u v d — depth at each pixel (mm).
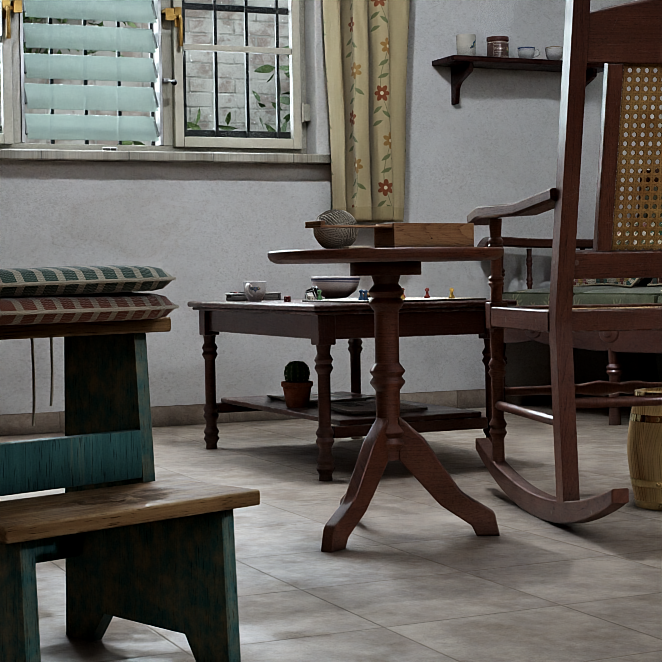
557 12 5893
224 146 5406
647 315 3109
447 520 3168
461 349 5758
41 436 5002
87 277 1885
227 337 5370
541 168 5881
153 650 2103
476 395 5780
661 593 2413
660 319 3114
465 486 3667
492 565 2673
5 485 1903
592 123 5972
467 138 5744
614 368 5023
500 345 3482
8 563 1748
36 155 4998
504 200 5817
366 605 2368
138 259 5229
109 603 2120
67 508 1823
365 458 2923
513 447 4460
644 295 4867
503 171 5812
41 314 1835
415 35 5642
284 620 2275
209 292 5338
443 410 4034
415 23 5641
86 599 2159
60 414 5122
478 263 5778
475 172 5762
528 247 5740
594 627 2192
